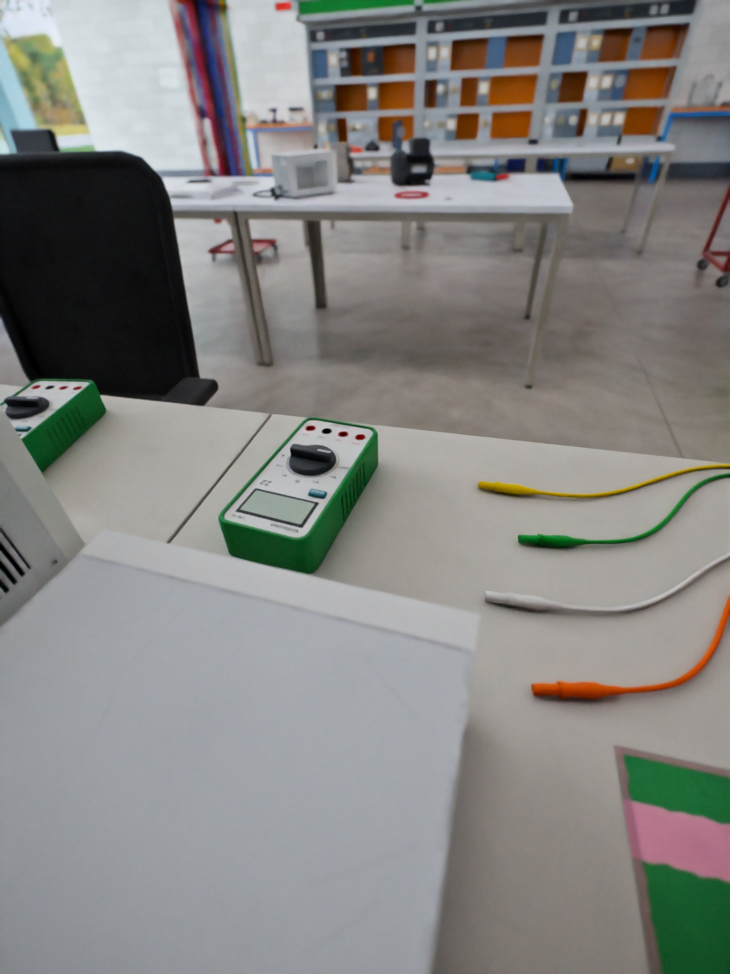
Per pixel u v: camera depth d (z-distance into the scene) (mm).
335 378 2351
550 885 232
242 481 495
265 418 596
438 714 201
